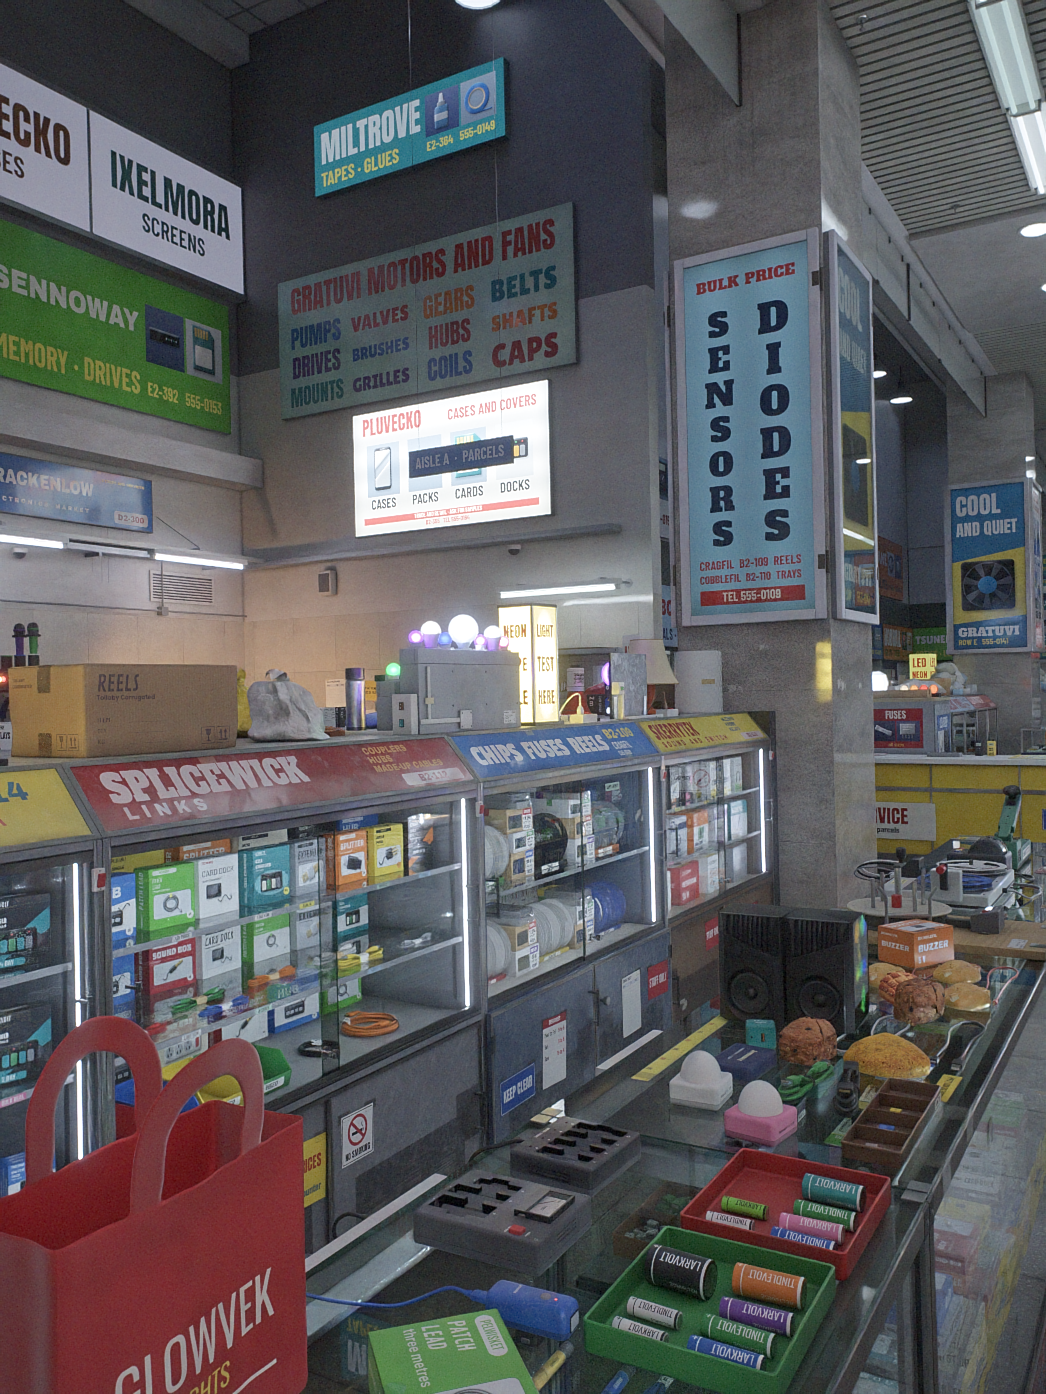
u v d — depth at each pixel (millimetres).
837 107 5675
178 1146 932
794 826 5486
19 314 10298
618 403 10274
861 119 6649
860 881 5754
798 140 5450
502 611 3945
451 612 11255
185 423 12006
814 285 5358
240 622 12691
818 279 5347
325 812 2639
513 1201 1168
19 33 10454
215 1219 830
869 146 6982
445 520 11210
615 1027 3887
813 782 5436
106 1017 878
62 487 10656
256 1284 867
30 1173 805
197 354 12137
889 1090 1548
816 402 5358
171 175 11782
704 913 4661
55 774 2133
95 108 10968
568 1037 3595
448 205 11232
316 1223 2616
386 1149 2820
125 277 11337
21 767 2086
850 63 5916
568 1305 962
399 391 11481
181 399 11929
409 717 3249
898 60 6036
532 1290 985
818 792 5424
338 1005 2674
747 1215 1185
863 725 5877
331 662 12072
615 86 10265
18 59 10438
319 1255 1151
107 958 2102
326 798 2660
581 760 3788
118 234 11178
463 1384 844
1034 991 2074
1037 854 3637
